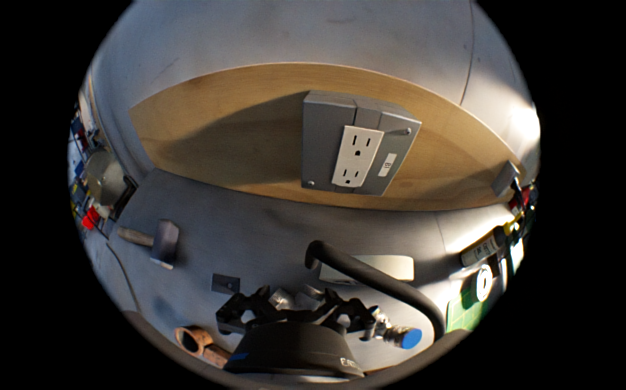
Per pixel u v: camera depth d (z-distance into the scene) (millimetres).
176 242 171
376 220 242
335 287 155
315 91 124
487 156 116
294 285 158
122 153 428
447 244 171
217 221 228
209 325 79
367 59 114
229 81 135
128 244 113
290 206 267
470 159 137
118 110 183
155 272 108
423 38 75
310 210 262
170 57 114
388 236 214
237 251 191
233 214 244
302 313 83
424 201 226
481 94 75
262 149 199
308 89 135
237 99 151
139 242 122
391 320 94
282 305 113
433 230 206
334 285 158
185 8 60
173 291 100
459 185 180
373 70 120
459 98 101
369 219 245
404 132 98
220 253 182
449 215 225
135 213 182
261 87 139
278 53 123
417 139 147
